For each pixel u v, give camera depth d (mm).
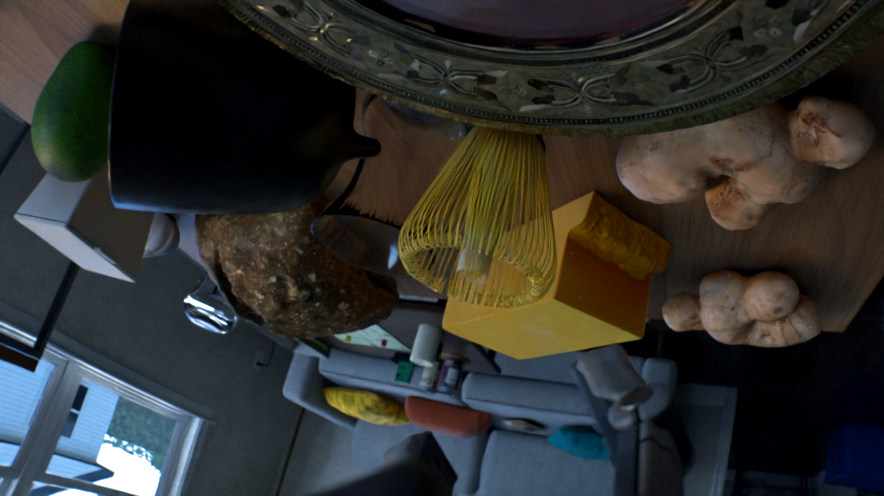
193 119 208
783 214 308
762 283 349
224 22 215
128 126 199
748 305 358
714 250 367
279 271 428
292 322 466
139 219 451
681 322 395
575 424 2541
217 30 212
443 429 2731
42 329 1276
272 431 3667
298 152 232
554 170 340
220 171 224
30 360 1227
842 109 198
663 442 86
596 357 128
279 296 443
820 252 329
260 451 3555
